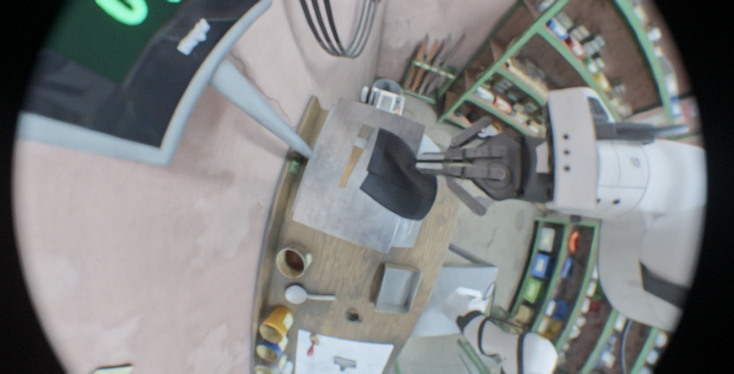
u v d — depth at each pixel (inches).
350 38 16.19
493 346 8.03
